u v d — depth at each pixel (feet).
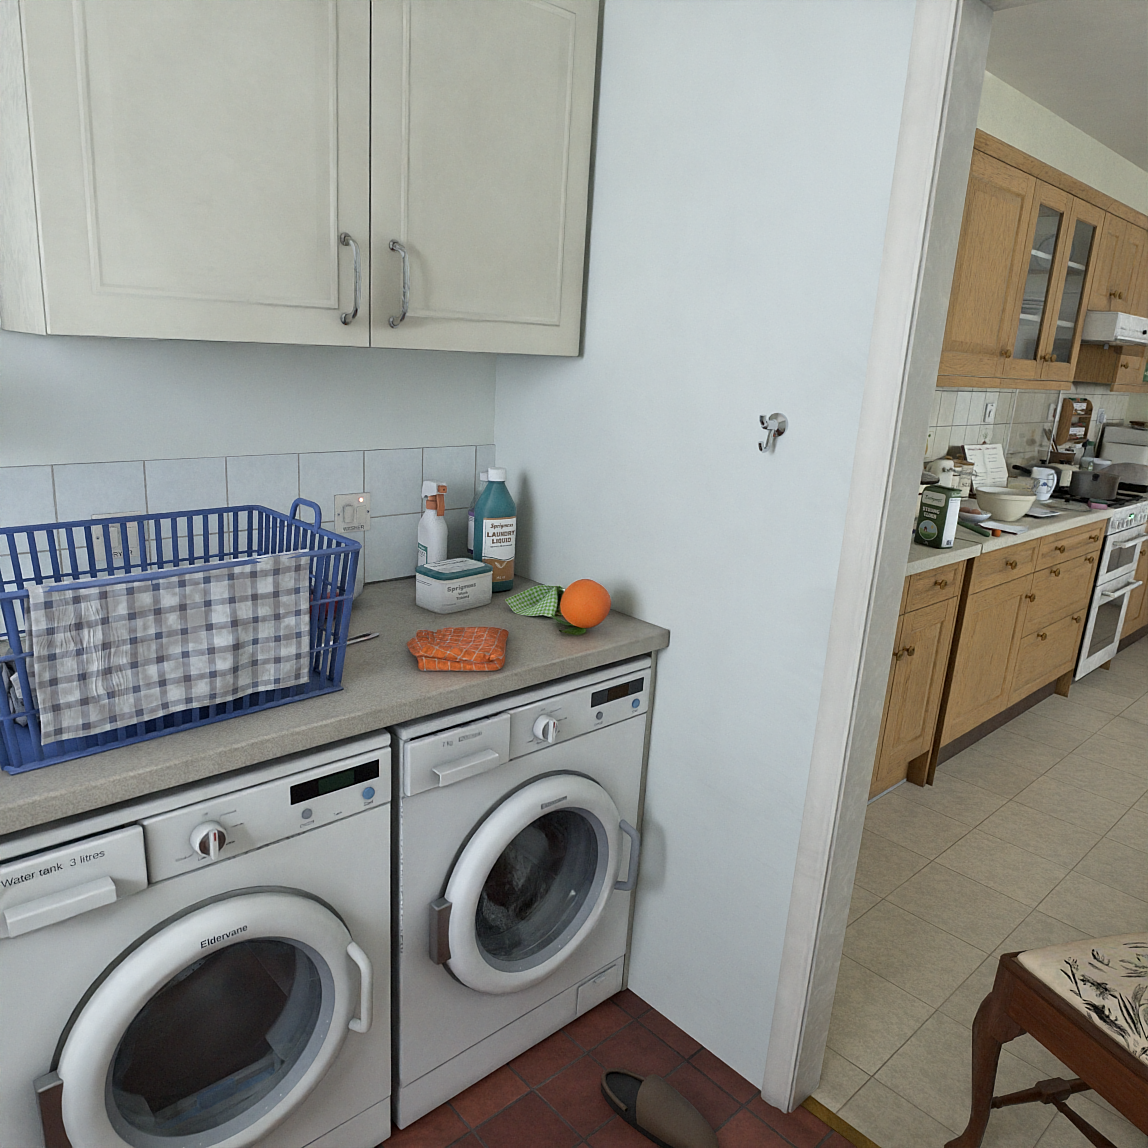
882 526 4.659
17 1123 3.686
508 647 5.363
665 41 5.257
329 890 4.537
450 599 5.916
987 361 10.528
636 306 5.727
